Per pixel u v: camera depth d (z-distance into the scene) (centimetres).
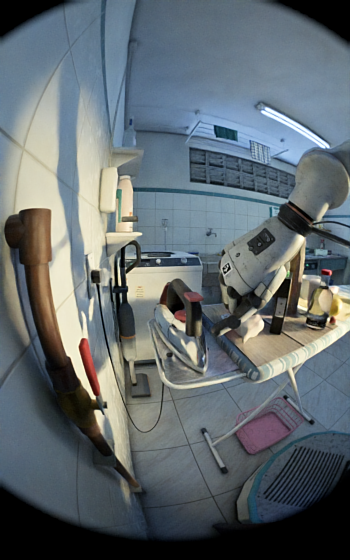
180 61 69.9
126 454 44.1
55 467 6.5
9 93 5.2
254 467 39.2
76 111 22.2
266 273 23.7
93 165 45.9
